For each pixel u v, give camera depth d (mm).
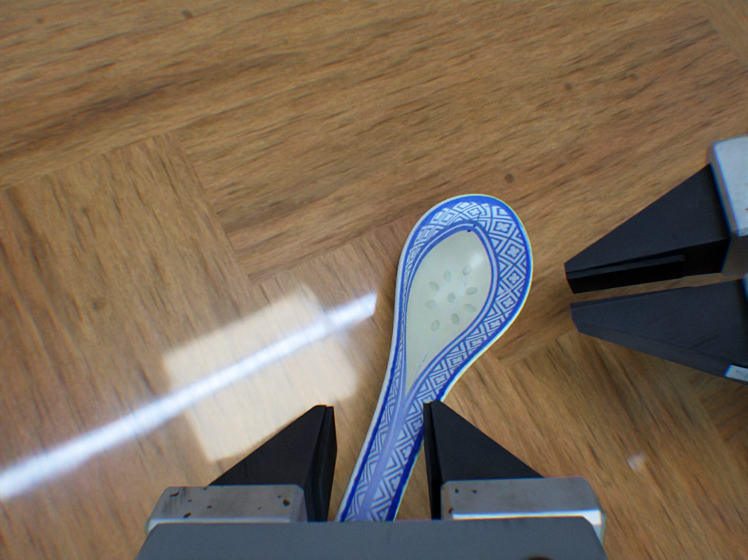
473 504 96
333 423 147
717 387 208
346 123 209
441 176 211
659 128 240
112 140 189
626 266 151
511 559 76
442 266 195
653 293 145
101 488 157
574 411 193
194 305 178
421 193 207
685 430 200
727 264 150
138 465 161
